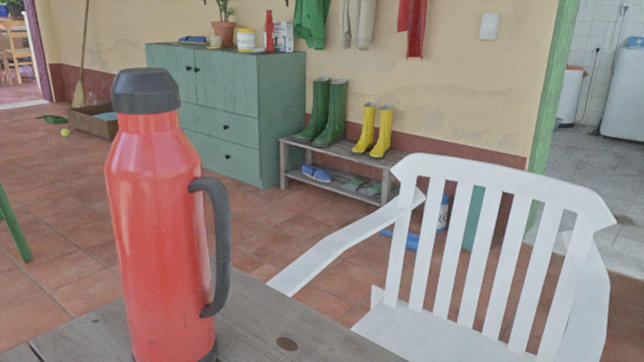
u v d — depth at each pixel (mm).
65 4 4916
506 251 993
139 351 464
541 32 2050
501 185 990
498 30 2165
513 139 2253
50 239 2282
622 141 4275
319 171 2813
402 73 2548
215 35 3185
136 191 395
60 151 3638
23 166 3289
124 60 4434
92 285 1917
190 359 471
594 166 3556
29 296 1837
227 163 3066
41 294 1852
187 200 418
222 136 3023
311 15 2631
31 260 2093
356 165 2915
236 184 3041
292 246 2266
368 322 1089
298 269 876
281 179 2950
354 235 995
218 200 411
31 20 5161
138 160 392
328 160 3057
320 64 2903
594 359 656
